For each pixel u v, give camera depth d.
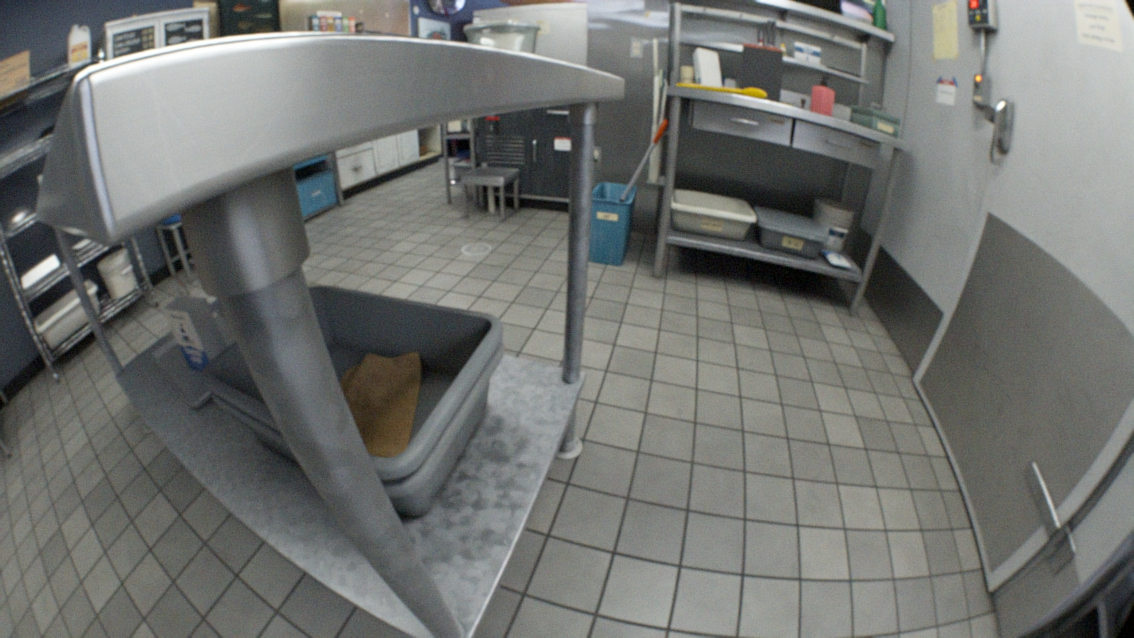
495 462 0.705
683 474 0.937
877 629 0.447
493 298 1.723
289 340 0.147
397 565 0.255
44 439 0.729
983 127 0.648
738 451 0.982
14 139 0.633
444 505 0.621
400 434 0.694
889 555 0.595
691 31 1.726
